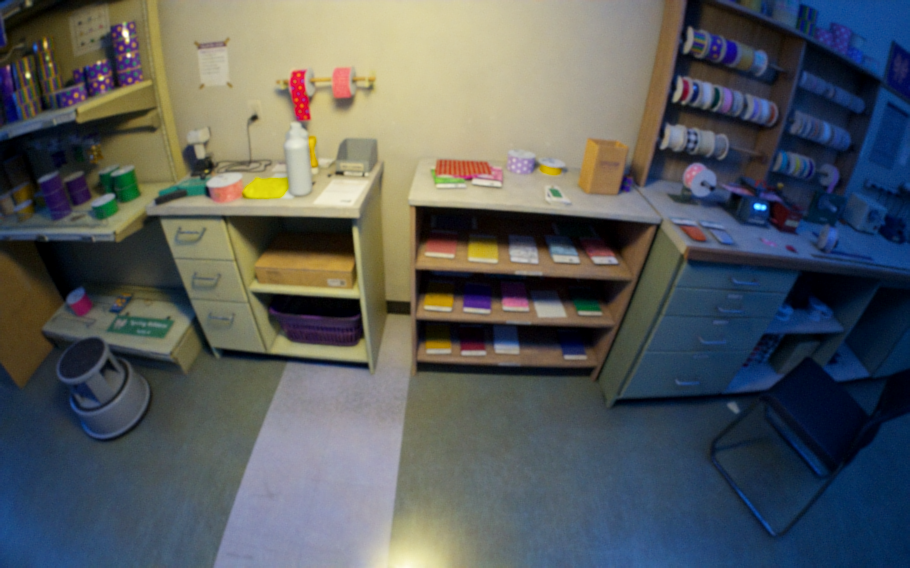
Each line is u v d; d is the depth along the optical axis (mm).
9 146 1327
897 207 1567
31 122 868
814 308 1486
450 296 1670
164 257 1786
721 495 1294
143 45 1159
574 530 1230
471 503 1318
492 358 1765
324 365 1820
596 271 1469
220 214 1256
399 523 1240
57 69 1024
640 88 1410
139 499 1132
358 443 1497
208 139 1557
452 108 1500
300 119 1415
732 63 1192
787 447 1443
